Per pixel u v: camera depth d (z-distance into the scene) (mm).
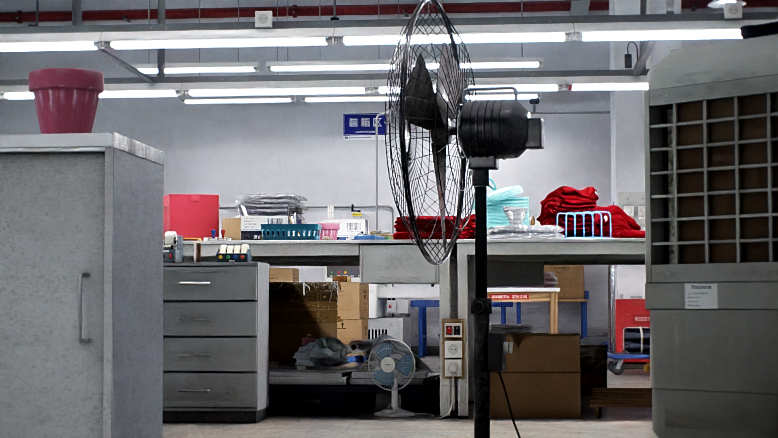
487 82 9702
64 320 2828
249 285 7437
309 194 16828
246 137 16929
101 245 2829
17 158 2853
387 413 7800
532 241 7689
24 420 2825
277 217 8068
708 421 4961
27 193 2848
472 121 4426
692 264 5024
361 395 8572
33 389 2827
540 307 16526
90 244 2831
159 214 3157
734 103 4932
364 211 16761
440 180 4284
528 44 16693
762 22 7723
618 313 13195
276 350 10251
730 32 7747
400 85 4178
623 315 13191
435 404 8461
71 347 2824
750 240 4871
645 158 5177
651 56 13775
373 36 7986
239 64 14050
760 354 4826
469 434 6785
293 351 10296
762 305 4827
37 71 2875
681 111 5107
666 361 5084
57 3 17214
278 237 7848
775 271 4797
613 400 7728
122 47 8109
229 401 7415
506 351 4437
